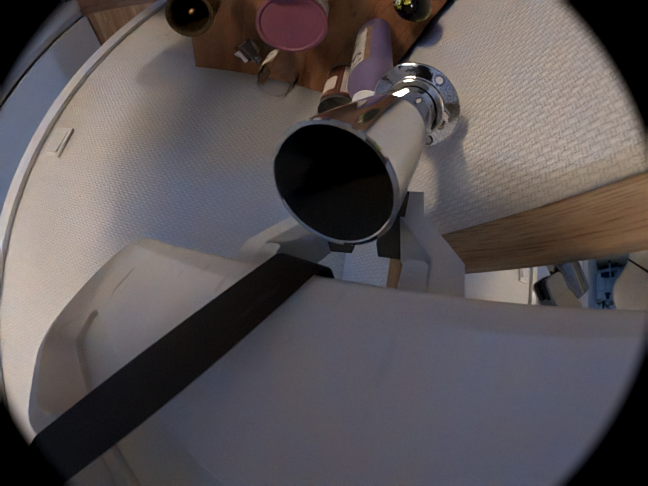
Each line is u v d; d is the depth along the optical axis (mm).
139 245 76
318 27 200
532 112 87
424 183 215
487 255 104
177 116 352
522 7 60
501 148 119
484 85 131
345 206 68
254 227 362
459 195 162
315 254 79
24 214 211
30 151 213
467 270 125
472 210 145
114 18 499
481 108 138
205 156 357
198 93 370
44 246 230
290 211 59
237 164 370
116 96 314
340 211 66
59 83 502
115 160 305
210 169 356
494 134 125
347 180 76
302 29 205
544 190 83
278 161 52
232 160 369
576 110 52
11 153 360
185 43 380
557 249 60
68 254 252
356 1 193
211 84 381
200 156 355
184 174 342
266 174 381
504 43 95
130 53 332
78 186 273
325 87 323
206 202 347
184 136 351
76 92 275
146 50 347
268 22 196
